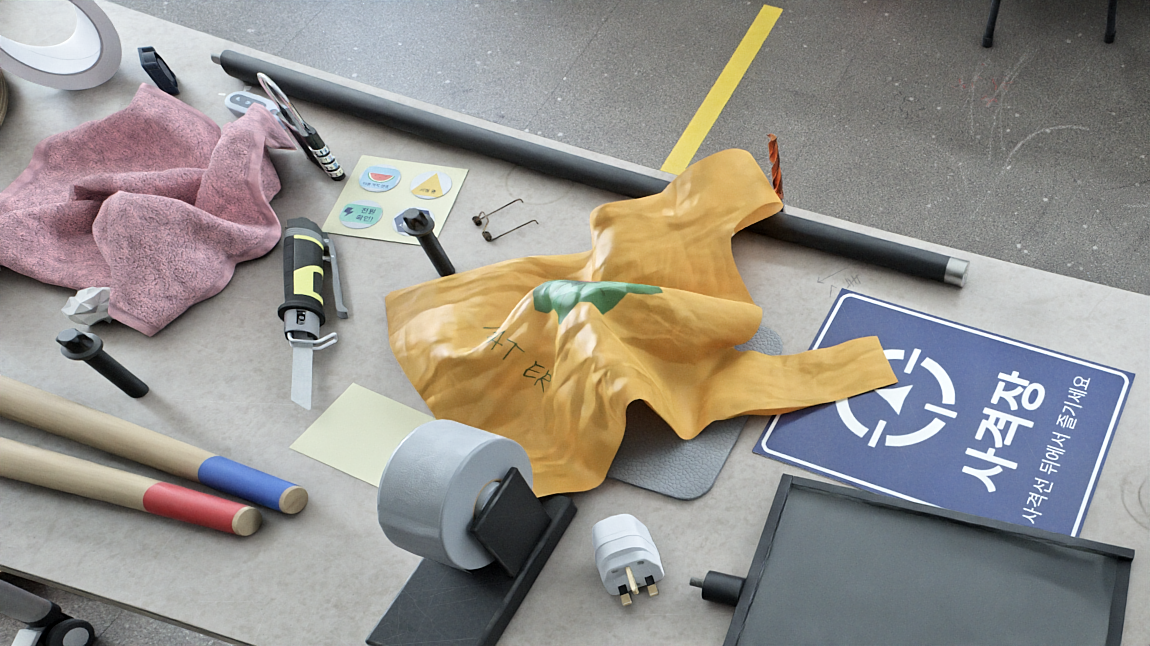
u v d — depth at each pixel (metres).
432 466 0.644
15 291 0.895
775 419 0.827
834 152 2.043
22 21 1.064
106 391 0.844
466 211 0.950
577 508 0.782
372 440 0.819
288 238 0.895
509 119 2.091
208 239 0.885
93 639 1.511
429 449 0.651
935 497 0.787
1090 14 2.245
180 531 0.778
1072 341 0.867
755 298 0.896
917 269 0.892
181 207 0.861
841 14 2.259
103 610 1.539
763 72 2.166
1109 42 2.191
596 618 0.738
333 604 0.746
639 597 0.746
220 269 0.894
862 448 0.811
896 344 0.866
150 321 0.860
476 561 0.694
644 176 0.940
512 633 0.733
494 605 0.720
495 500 0.674
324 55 2.177
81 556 0.768
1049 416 0.825
